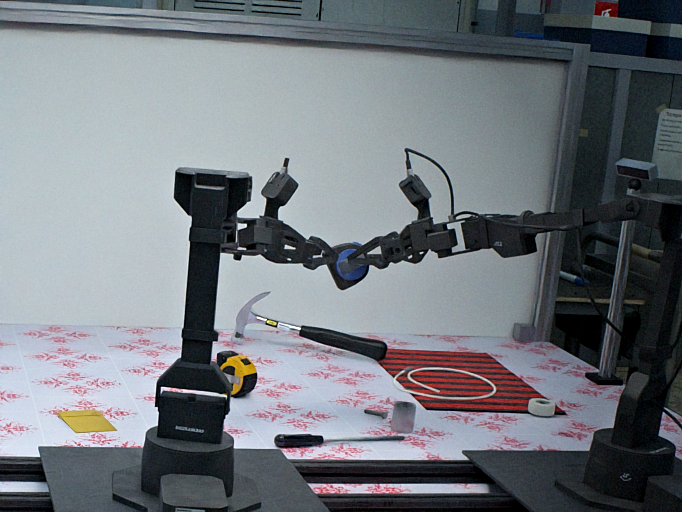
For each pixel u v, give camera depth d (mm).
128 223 2789
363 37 2699
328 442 2139
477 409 2364
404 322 2936
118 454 1912
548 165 2874
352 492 1912
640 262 3457
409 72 2773
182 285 2844
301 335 2705
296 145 2787
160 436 1742
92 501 1721
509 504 1829
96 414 2200
